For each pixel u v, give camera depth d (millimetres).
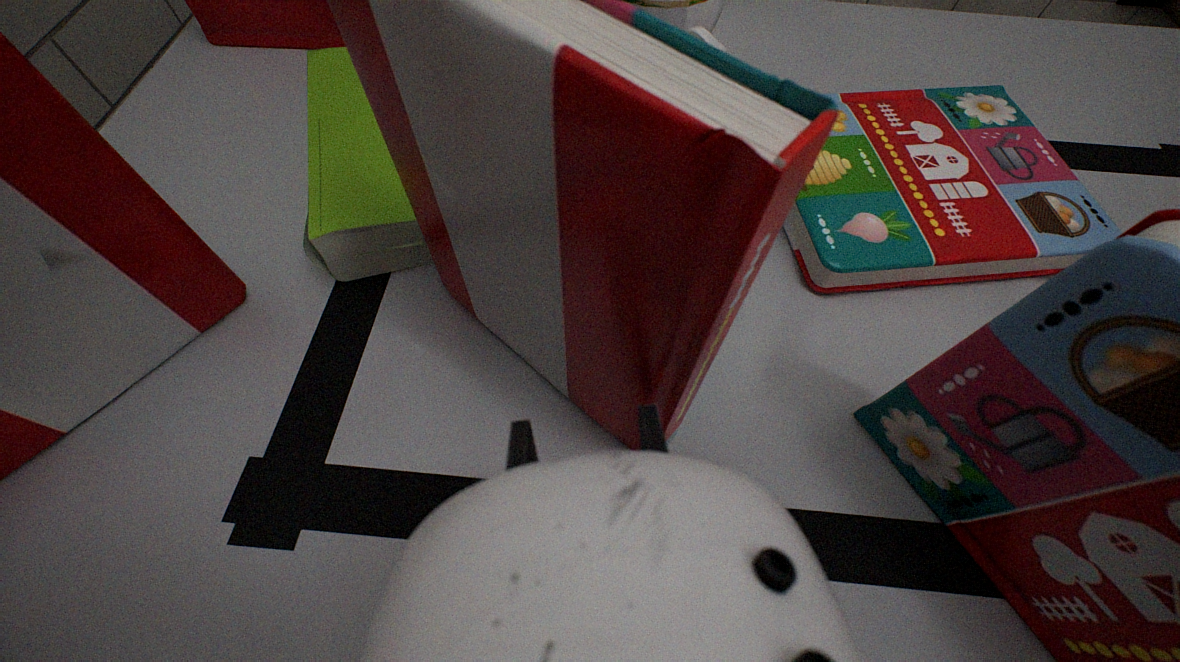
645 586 62
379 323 307
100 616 228
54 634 224
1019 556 224
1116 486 175
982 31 490
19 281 213
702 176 106
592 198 135
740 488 82
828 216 322
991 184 342
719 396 292
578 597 62
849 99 389
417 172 212
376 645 70
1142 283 146
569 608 61
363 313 309
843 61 457
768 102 108
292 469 262
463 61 134
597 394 241
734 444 278
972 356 203
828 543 255
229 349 294
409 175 221
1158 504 166
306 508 253
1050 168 352
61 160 203
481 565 69
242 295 305
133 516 249
